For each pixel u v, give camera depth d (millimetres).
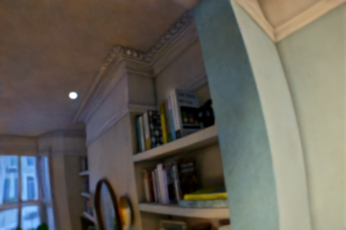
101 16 1057
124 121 1565
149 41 1397
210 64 631
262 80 539
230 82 564
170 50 1507
